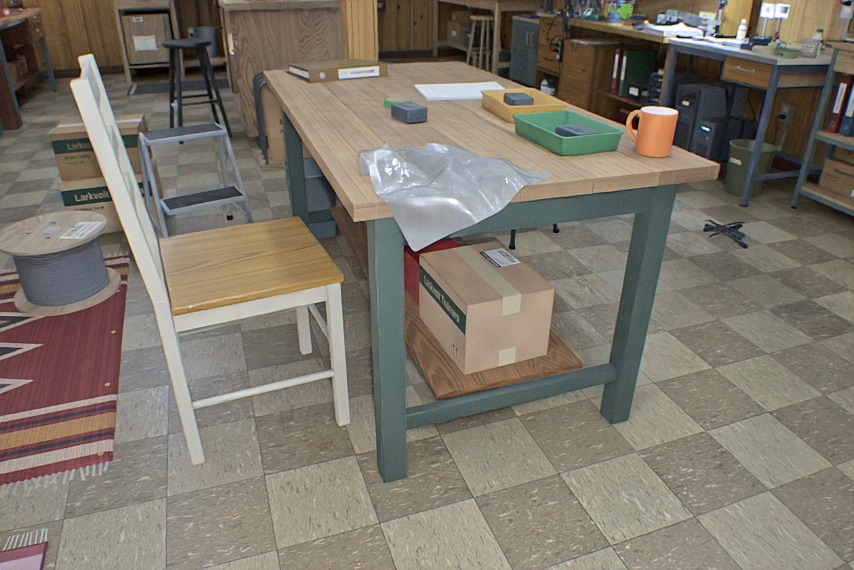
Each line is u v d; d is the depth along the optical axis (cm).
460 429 164.4
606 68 431.4
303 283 140.8
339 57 384.1
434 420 144.9
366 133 147.3
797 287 237.8
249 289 137.3
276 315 215.1
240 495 142.9
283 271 145.2
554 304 224.1
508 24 682.2
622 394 161.6
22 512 136.0
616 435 162.6
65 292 214.2
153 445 156.9
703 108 345.8
